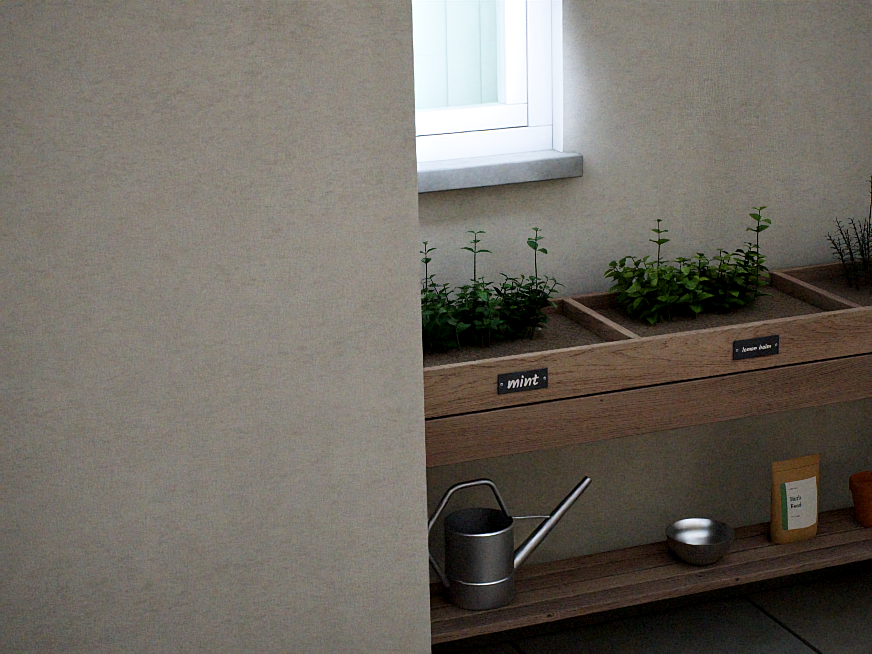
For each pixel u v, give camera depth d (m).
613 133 3.827
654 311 3.737
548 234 3.831
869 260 3.907
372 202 2.753
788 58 3.937
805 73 3.962
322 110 2.688
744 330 3.594
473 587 3.677
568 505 3.786
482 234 3.775
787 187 4.018
